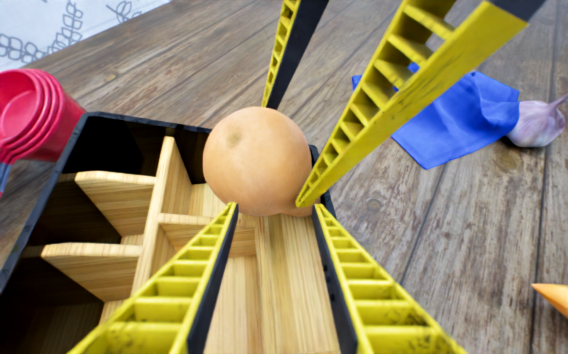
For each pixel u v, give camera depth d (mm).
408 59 116
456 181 302
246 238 215
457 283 234
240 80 429
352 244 116
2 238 265
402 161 321
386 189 296
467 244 256
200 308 79
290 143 162
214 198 273
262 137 160
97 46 503
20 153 259
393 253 251
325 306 210
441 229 266
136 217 231
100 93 411
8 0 420
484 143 336
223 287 220
